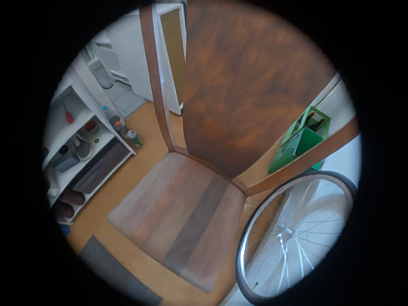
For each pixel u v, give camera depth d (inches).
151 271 30.13
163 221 19.33
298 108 9.79
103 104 35.09
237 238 33.88
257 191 17.72
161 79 13.68
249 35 8.58
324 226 18.78
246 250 32.76
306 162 11.00
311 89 8.51
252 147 14.34
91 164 30.85
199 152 21.64
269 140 12.74
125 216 18.91
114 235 32.91
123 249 31.73
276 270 21.82
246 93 11.61
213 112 14.31
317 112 38.05
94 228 33.17
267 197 35.23
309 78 8.21
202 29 9.40
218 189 21.91
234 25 8.48
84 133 30.44
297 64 8.19
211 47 10.22
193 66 11.83
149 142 43.84
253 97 11.50
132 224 18.50
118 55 37.16
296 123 45.82
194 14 8.66
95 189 34.85
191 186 21.94
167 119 17.57
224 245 18.56
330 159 27.94
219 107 13.68
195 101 14.23
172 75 34.89
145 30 9.97
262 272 24.82
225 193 21.70
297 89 9.14
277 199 38.03
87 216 34.24
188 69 12.15
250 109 12.28
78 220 33.57
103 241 32.09
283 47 8.02
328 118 36.87
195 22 9.12
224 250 18.23
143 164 40.88
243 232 33.34
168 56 30.31
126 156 38.93
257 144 13.76
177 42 30.14
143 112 48.52
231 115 13.62
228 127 14.62
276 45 8.18
